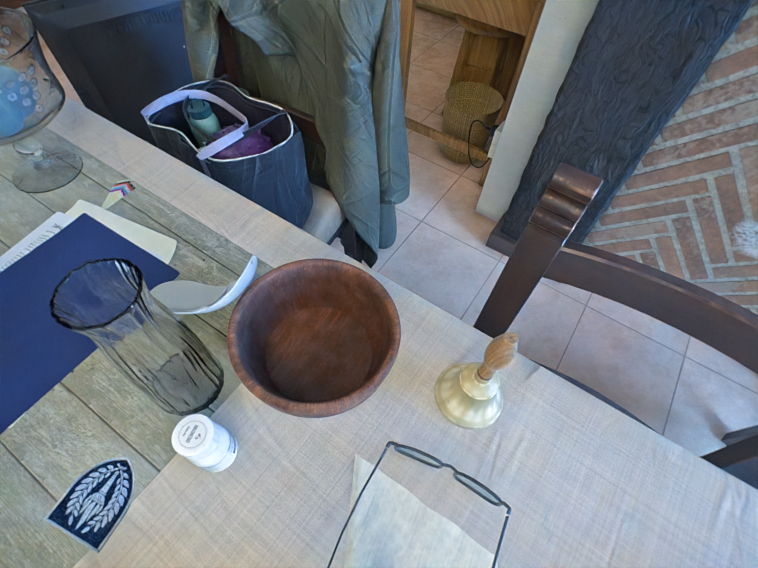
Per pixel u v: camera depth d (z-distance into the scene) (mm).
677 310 464
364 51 779
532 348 1366
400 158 996
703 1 793
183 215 620
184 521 401
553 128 1141
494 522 410
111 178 659
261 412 462
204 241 593
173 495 413
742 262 1208
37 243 580
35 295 532
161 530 396
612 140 1069
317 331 514
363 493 420
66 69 1297
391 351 427
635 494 428
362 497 418
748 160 1021
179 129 986
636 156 1066
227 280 557
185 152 778
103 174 664
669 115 962
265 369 482
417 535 401
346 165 966
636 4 850
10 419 445
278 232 605
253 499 414
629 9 863
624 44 913
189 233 601
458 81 1926
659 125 984
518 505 419
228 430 450
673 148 1099
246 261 576
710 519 417
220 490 417
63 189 642
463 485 428
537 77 1185
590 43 947
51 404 457
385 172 1011
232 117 999
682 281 452
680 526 413
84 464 425
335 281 504
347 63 793
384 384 485
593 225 1302
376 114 882
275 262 578
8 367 477
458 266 1544
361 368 491
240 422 455
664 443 455
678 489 431
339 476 428
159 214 619
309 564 385
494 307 586
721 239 1195
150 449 435
